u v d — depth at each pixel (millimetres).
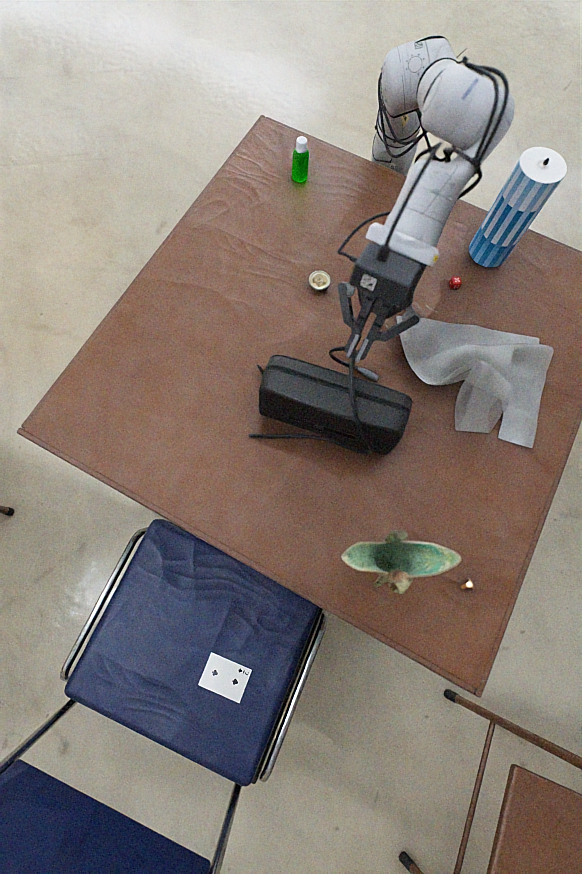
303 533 759
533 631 1396
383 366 856
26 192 1857
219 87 2061
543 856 825
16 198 1847
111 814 730
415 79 756
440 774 1277
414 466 799
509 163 1965
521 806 847
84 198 1855
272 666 933
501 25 2233
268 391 702
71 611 1383
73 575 1414
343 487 785
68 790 740
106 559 1431
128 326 869
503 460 806
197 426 812
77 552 1435
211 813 1237
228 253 925
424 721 1316
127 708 904
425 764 1284
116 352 852
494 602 734
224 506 770
